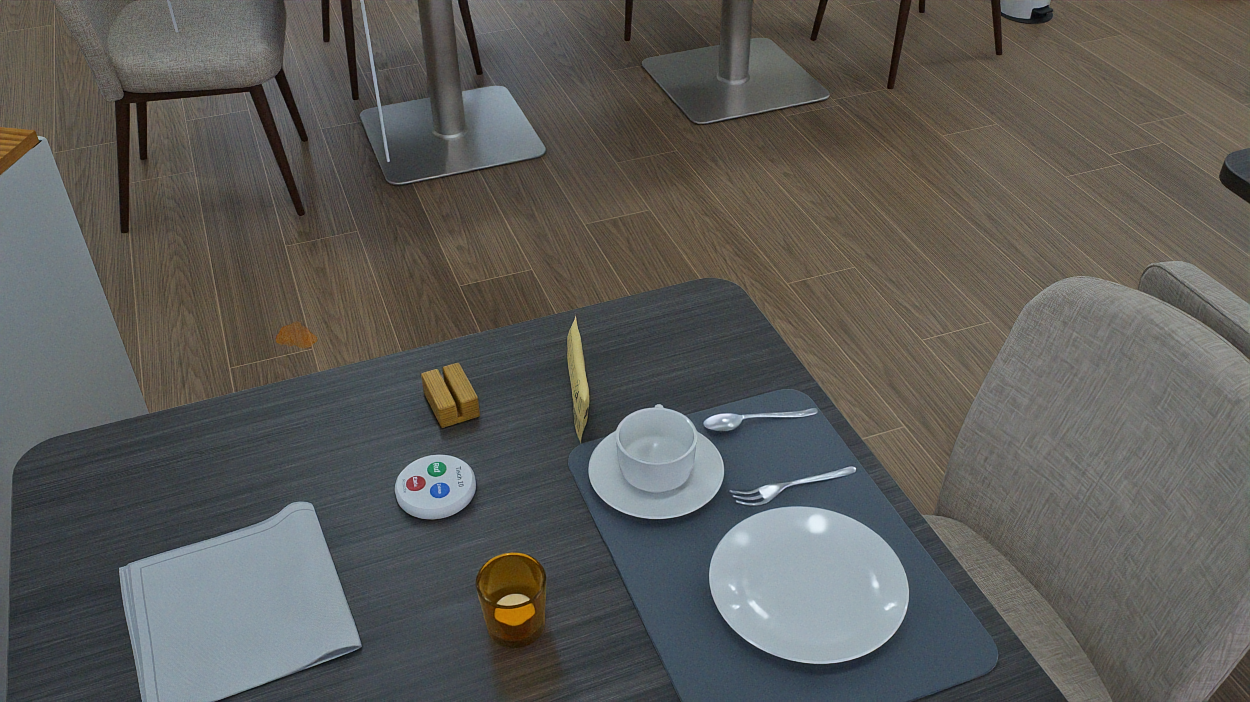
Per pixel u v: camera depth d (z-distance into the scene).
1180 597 1.258
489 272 2.835
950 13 3.962
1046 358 1.423
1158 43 3.761
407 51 3.792
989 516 1.535
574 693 1.052
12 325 1.810
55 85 3.639
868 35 3.837
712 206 3.049
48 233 1.868
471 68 3.690
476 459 1.284
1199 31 3.826
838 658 1.050
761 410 1.334
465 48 3.803
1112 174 3.145
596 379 1.385
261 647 1.090
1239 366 1.230
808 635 1.085
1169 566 1.278
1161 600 1.285
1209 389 1.236
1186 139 3.284
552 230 2.972
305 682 1.065
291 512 1.204
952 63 3.671
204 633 1.104
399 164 3.216
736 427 1.298
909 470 2.298
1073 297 1.376
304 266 2.865
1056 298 1.393
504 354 1.424
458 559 1.175
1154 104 3.445
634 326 1.463
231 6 2.933
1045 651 1.412
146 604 1.129
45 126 3.434
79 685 1.066
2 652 1.878
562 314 1.484
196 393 2.505
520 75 3.648
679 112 3.447
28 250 1.826
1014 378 1.461
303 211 3.039
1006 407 1.477
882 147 3.273
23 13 4.069
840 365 2.548
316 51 3.801
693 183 3.139
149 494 1.250
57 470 1.280
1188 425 1.263
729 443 1.293
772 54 3.713
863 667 1.065
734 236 2.940
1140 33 3.820
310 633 1.092
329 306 2.738
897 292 2.749
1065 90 3.521
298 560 1.159
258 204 3.087
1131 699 1.326
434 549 1.185
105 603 1.138
